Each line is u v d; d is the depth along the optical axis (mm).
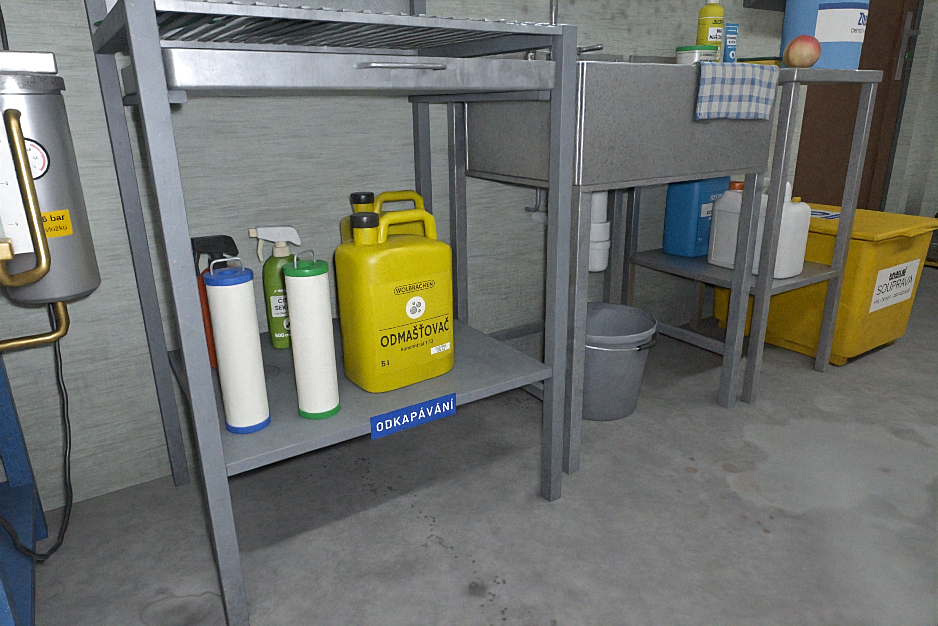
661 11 1863
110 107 1119
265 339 1362
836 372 1887
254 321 943
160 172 745
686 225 1913
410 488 1343
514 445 1506
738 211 1743
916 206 3119
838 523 1215
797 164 2563
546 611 1013
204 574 1103
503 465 1424
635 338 1520
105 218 1210
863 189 2935
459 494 1320
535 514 1253
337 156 1432
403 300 1071
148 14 699
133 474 1360
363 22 834
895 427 1567
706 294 2341
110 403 1299
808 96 2486
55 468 1272
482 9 1539
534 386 1438
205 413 847
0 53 823
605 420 1614
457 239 1602
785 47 1641
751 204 1510
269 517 1254
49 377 1226
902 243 1861
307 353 978
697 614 1004
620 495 1310
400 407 1048
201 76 748
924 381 1819
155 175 743
